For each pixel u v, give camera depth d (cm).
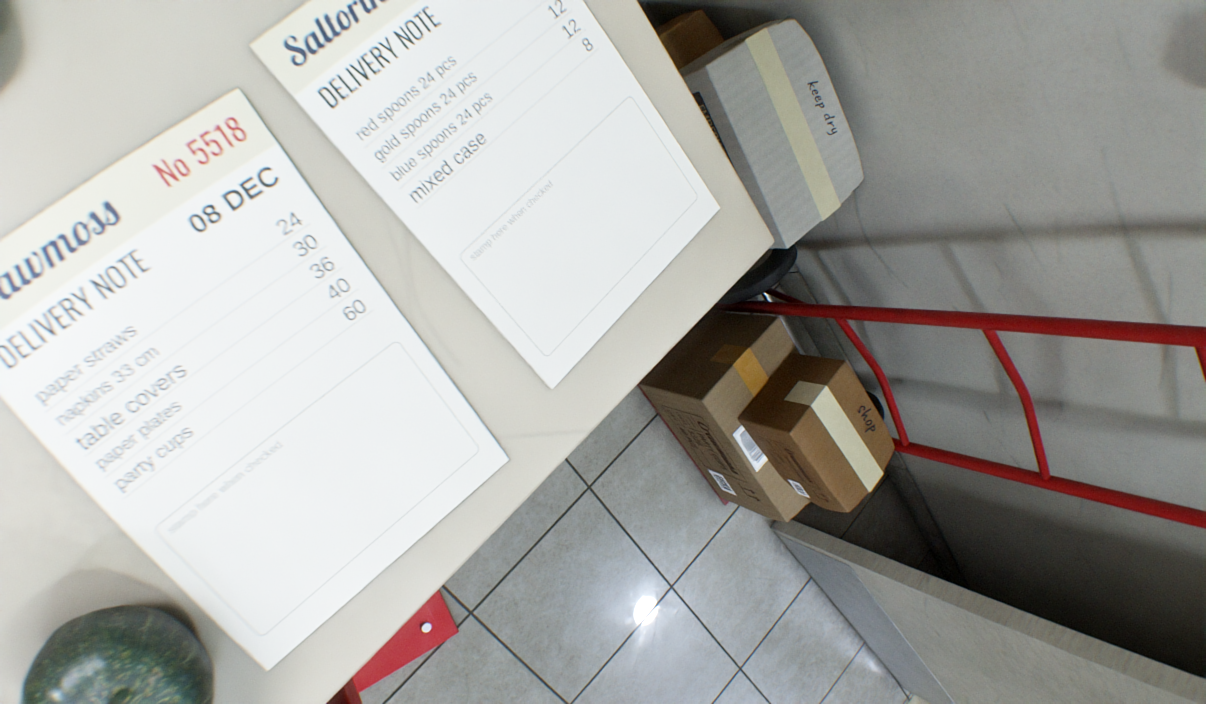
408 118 31.9
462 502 35.1
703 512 158.3
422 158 32.4
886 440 131.3
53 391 25.9
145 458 27.8
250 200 29.0
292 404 30.5
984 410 142.9
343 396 31.6
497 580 134.8
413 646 126.3
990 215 109.3
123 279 26.9
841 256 142.7
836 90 114.5
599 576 146.1
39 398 25.7
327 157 30.6
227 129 28.3
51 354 25.8
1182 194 83.5
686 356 142.6
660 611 154.8
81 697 23.3
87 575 27.2
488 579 133.9
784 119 105.4
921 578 132.9
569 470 140.5
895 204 122.6
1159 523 125.6
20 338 25.2
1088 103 85.3
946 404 151.0
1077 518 143.5
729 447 133.4
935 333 138.1
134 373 27.4
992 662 133.0
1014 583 180.6
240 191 28.8
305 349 30.6
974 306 125.4
